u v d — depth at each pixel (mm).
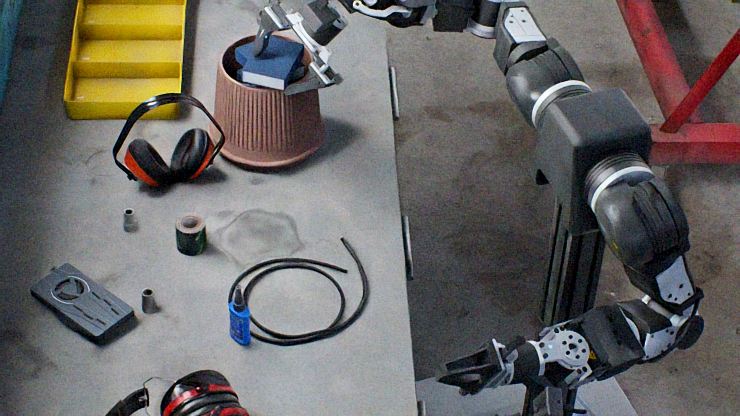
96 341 2395
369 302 2495
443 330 3611
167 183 2657
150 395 2340
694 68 4361
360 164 2733
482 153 4065
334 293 2507
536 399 2176
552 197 3953
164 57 2922
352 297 2502
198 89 2865
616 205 2151
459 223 3871
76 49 2907
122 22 2995
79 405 2321
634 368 3550
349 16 3045
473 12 2526
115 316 2416
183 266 2537
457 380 2145
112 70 2860
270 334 2438
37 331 2423
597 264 2420
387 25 4448
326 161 2736
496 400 2851
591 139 2203
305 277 2530
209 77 2891
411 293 3692
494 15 2527
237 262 2548
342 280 2528
